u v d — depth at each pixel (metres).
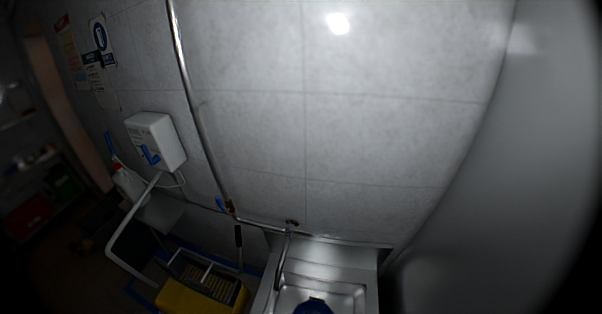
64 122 1.311
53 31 0.618
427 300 0.383
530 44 0.201
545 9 0.158
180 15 0.418
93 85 0.685
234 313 0.726
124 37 0.499
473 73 0.310
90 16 0.497
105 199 1.061
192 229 1.133
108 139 0.809
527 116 0.215
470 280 0.262
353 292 0.781
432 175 0.451
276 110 0.480
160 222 0.762
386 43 0.341
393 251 0.679
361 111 0.423
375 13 0.321
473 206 0.331
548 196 0.152
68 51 0.640
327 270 0.802
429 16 0.293
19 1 0.620
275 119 0.493
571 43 0.124
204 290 0.641
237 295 0.798
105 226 0.859
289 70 0.421
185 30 0.436
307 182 0.576
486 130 0.327
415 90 0.366
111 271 0.979
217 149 0.613
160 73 0.526
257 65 0.435
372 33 0.340
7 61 0.858
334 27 0.354
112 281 0.909
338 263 0.798
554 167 0.152
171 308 0.783
